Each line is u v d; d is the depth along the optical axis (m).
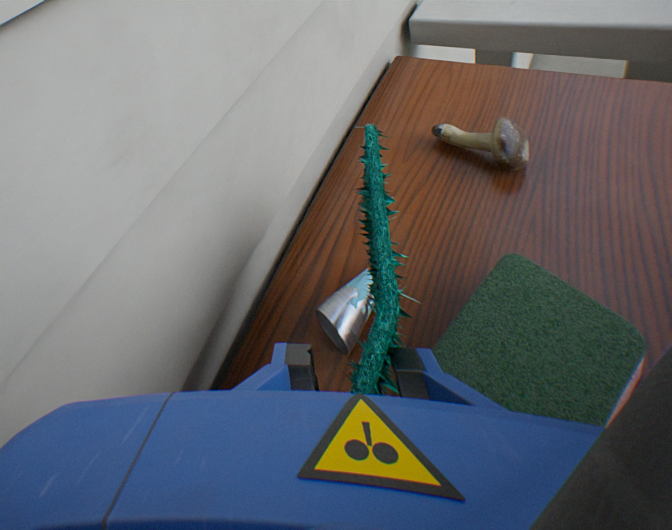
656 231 0.264
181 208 0.227
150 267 0.215
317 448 0.100
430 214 0.301
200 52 0.217
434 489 0.090
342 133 0.390
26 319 0.163
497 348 0.215
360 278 0.267
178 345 0.234
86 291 0.189
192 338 0.242
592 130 0.320
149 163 0.198
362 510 0.087
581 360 0.207
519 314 0.222
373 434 0.102
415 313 0.259
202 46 0.218
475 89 0.381
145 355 0.218
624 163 0.297
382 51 0.448
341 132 0.388
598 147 0.309
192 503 0.092
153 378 0.223
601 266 0.256
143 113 0.192
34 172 0.158
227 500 0.091
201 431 0.110
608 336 0.211
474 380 0.209
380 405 0.111
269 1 0.261
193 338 0.243
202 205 0.240
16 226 0.156
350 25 0.368
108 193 0.182
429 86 0.401
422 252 0.283
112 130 0.181
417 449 0.098
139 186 0.194
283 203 0.320
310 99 0.325
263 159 0.283
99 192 0.179
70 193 0.169
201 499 0.093
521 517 0.085
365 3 0.387
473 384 0.208
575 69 1.448
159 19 0.195
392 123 0.377
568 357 0.208
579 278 0.254
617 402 0.200
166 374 0.229
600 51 0.388
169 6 0.199
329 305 0.253
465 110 0.365
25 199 0.157
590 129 0.321
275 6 0.266
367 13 0.392
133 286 0.208
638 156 0.298
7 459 0.117
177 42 0.205
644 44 0.369
